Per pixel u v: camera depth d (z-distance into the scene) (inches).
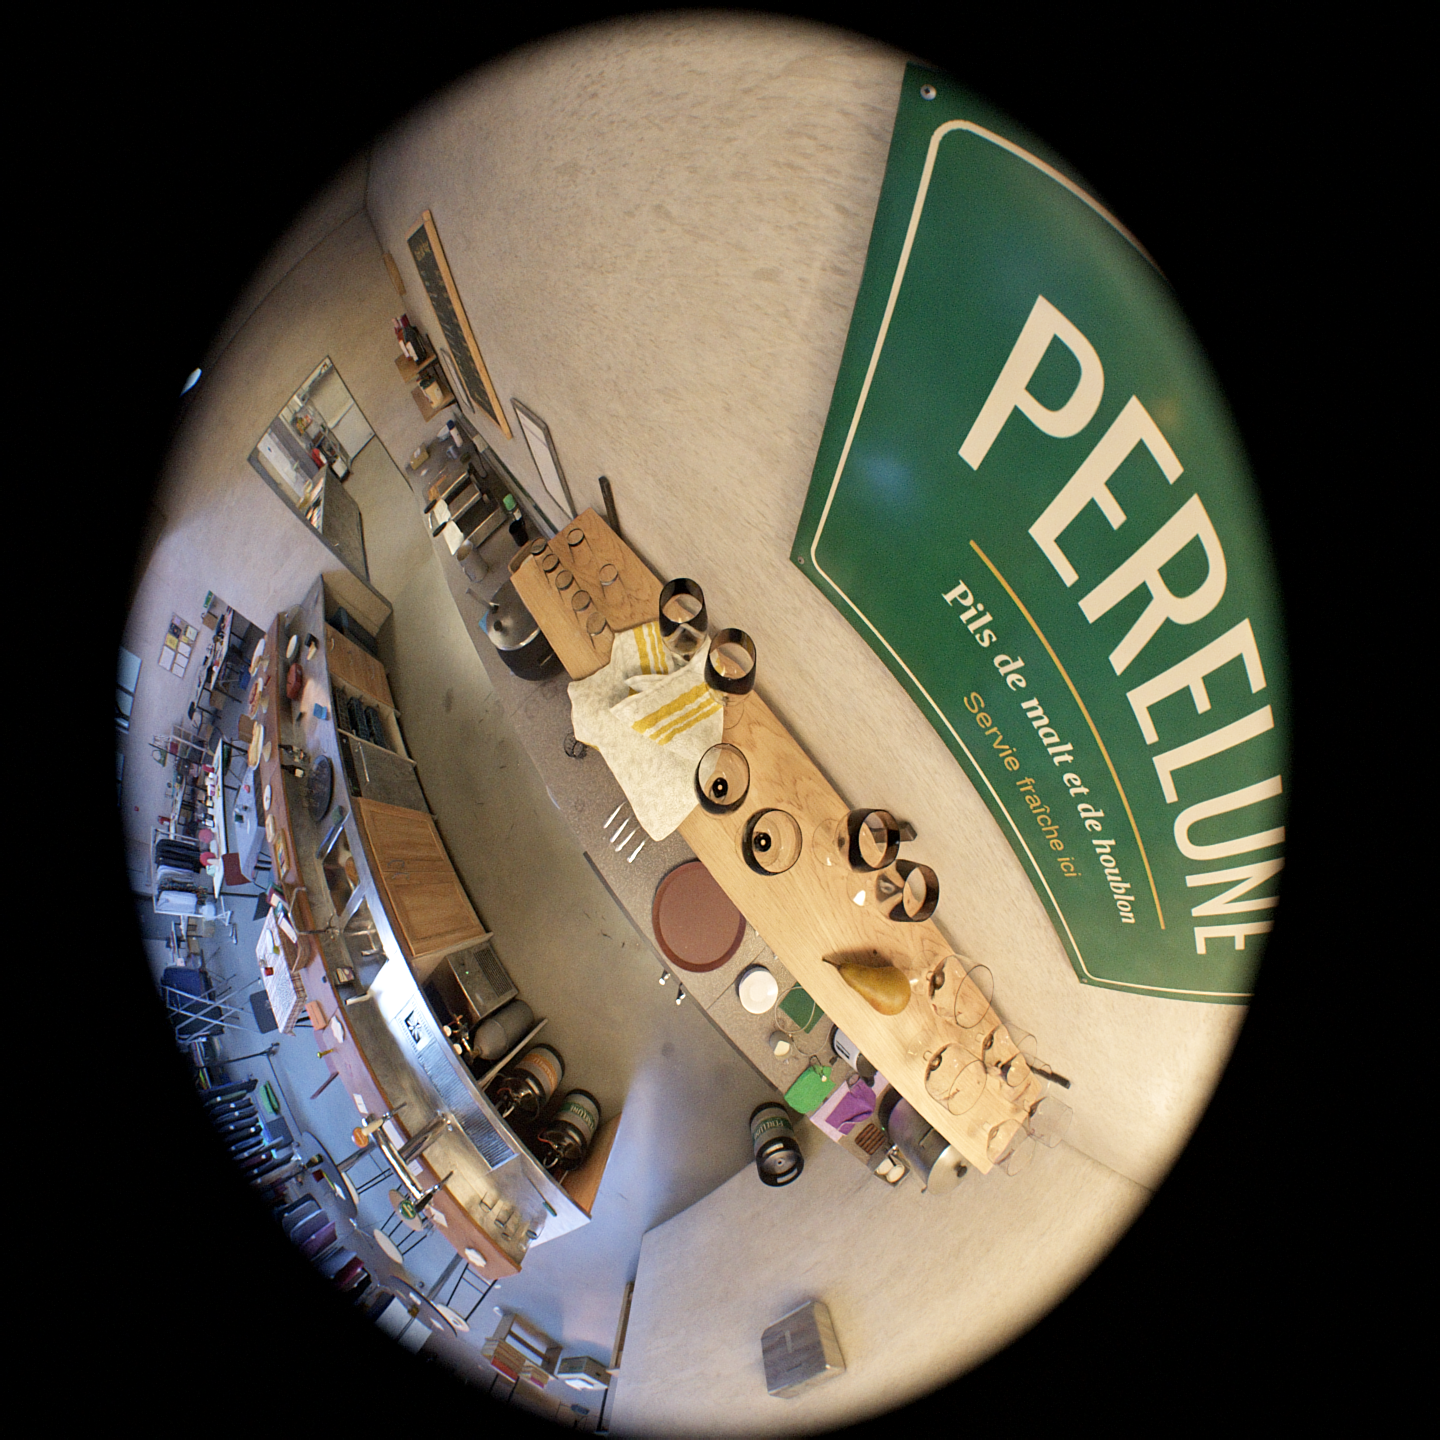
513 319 16.17
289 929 33.56
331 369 90.51
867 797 20.43
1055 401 2.96
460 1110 37.30
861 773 19.42
